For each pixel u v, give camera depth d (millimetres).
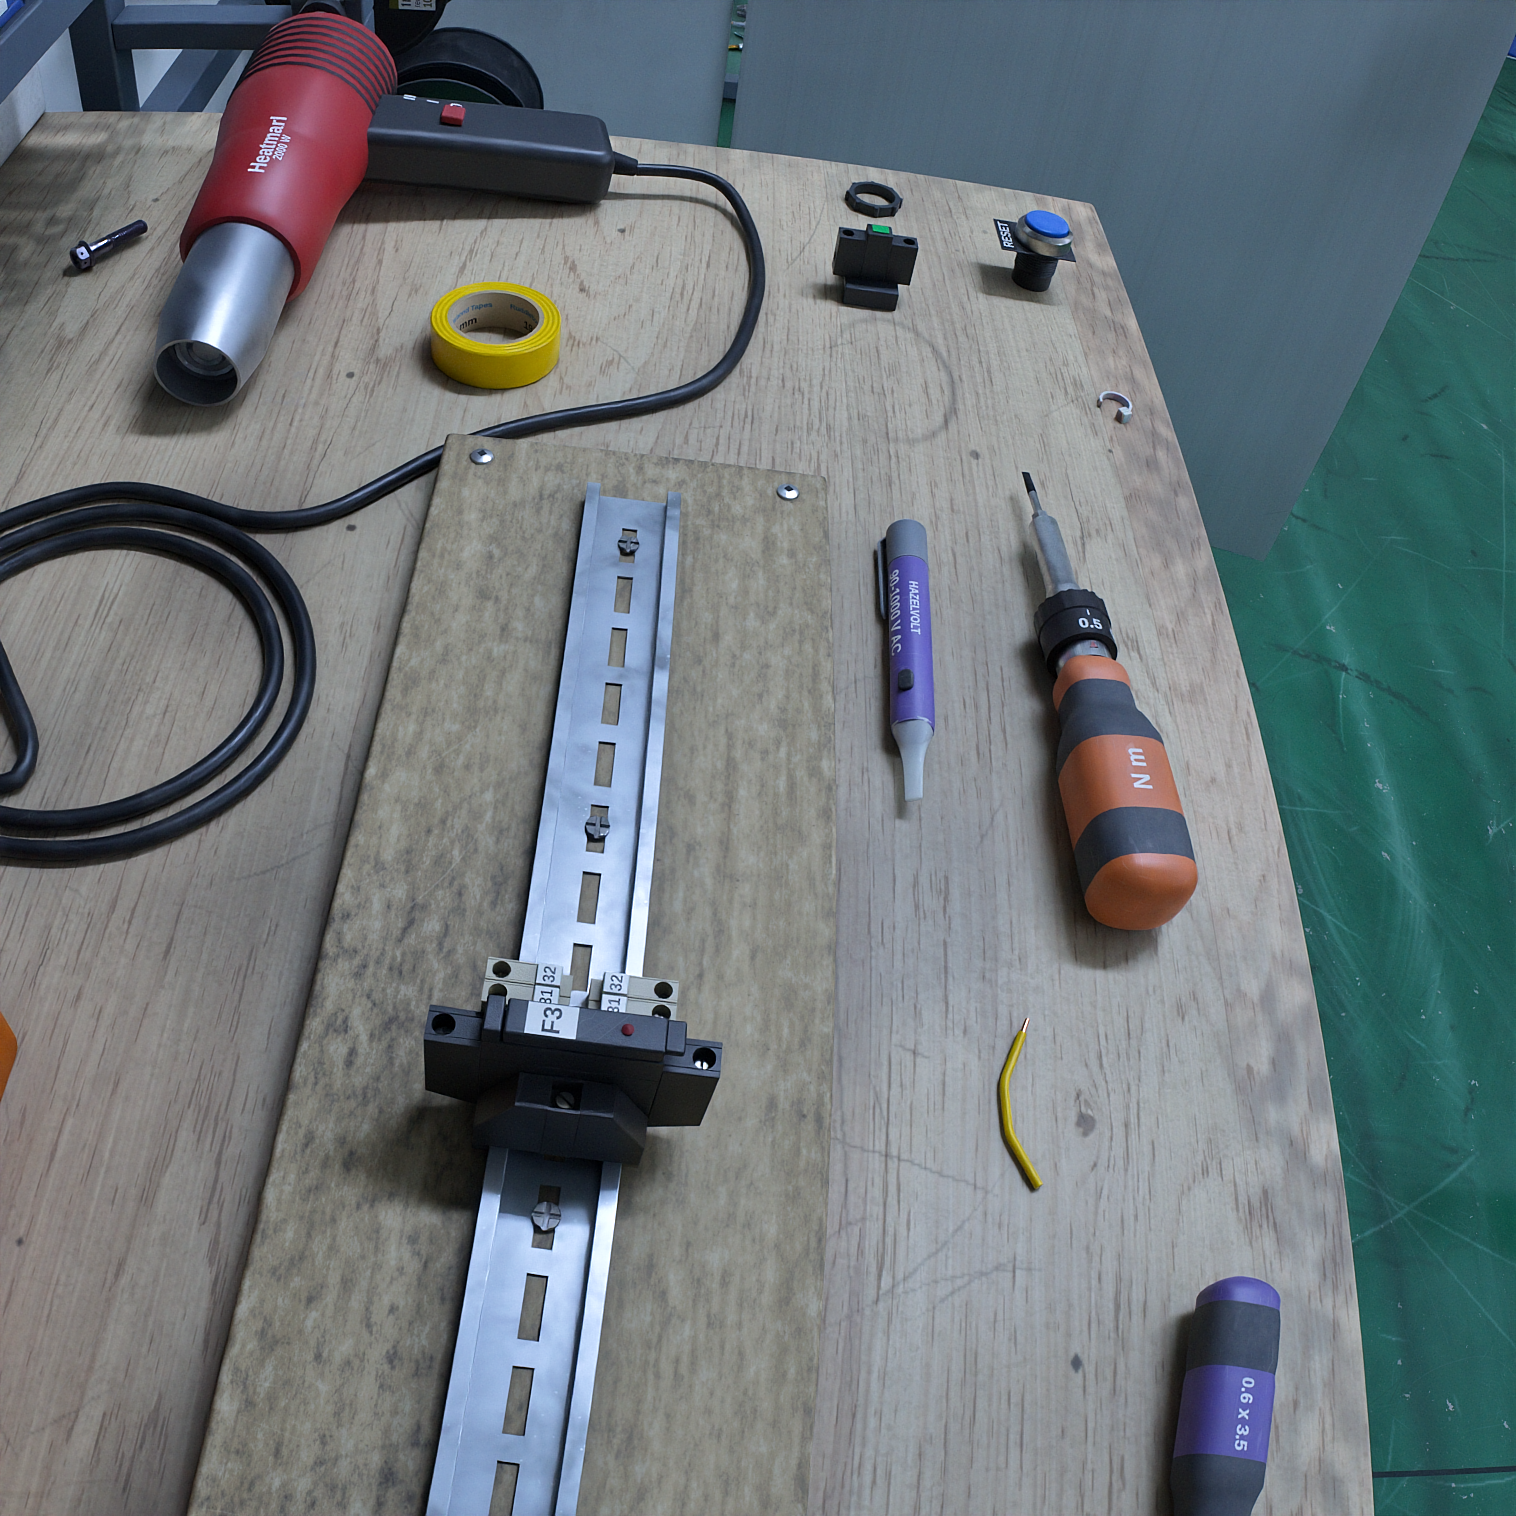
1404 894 1431
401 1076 379
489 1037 328
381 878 420
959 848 442
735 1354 328
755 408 582
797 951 400
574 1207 353
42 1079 399
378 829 431
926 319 625
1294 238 1303
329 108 626
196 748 475
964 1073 392
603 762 444
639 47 1436
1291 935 414
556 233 670
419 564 501
